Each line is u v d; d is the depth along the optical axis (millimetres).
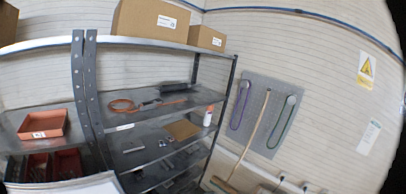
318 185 457
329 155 456
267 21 777
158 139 853
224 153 1182
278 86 790
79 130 373
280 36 730
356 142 264
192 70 1405
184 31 588
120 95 735
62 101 542
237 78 1057
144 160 633
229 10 997
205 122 1117
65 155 449
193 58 1354
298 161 665
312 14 458
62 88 528
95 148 371
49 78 431
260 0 765
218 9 1010
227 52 1094
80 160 472
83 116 318
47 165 260
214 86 1248
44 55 359
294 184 642
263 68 877
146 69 1005
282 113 737
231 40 1044
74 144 298
